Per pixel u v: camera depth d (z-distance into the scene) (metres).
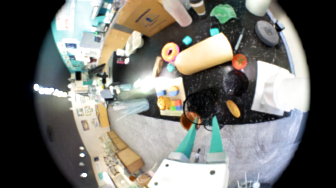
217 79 0.286
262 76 0.165
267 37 0.104
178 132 1.344
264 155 0.395
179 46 0.367
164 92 0.402
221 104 0.283
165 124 1.502
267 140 0.442
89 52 1.597
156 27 0.390
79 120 3.223
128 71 0.680
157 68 0.422
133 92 0.643
